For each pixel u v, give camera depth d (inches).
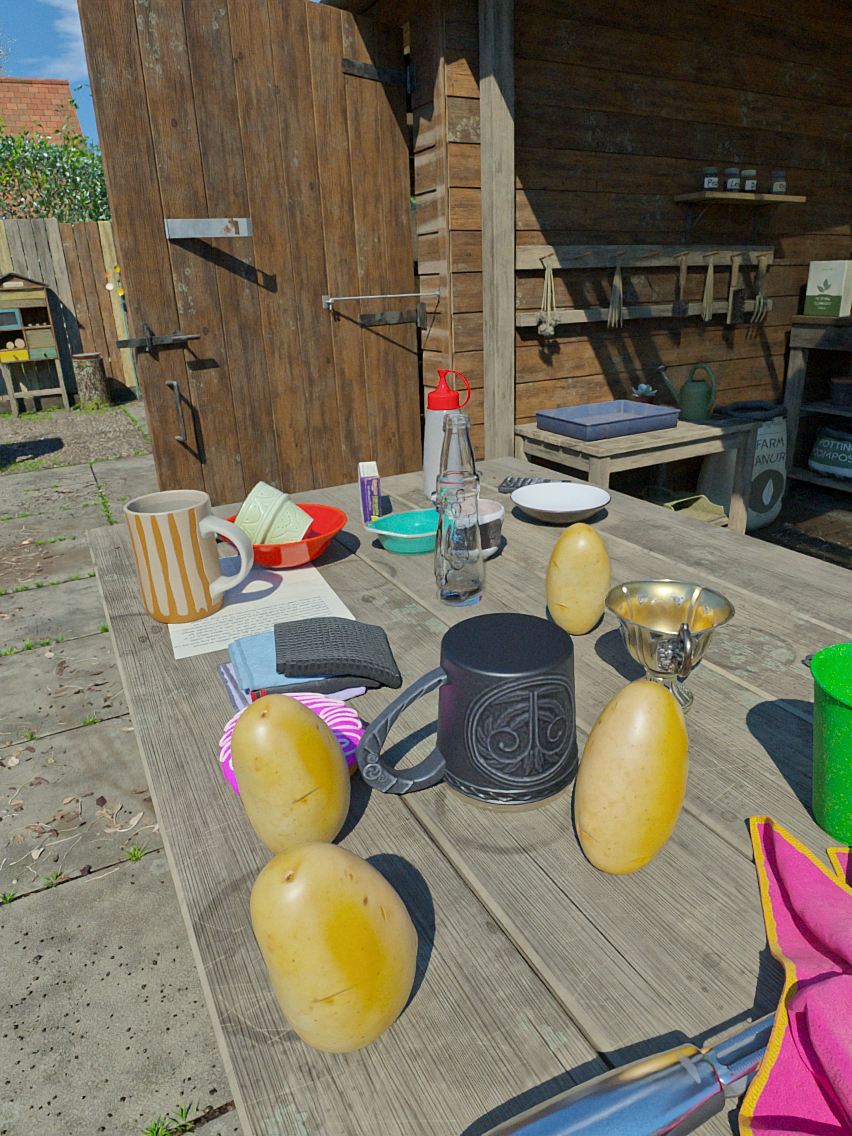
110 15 65.77
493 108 88.20
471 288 99.23
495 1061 12.00
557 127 97.55
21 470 191.65
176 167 74.26
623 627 20.99
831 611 27.43
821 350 140.15
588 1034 12.53
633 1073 10.69
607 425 96.20
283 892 10.51
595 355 113.30
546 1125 10.01
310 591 31.18
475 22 87.53
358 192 92.95
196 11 71.71
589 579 24.73
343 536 37.86
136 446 216.08
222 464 87.07
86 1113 39.02
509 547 35.37
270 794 14.77
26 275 275.98
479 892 15.61
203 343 81.46
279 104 81.42
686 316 114.97
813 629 26.14
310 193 87.48
